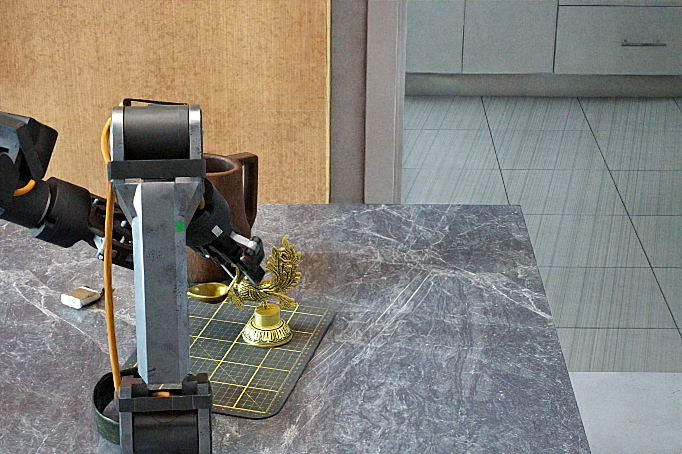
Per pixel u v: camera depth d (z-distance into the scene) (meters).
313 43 2.323
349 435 1.698
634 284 3.787
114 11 2.300
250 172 2.046
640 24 4.905
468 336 1.913
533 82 5.053
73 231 1.705
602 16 4.893
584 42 4.931
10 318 1.947
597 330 3.564
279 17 2.304
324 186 2.427
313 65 2.338
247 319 1.944
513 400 1.771
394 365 1.844
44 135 1.690
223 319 1.944
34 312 1.962
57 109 2.369
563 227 4.101
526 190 4.335
